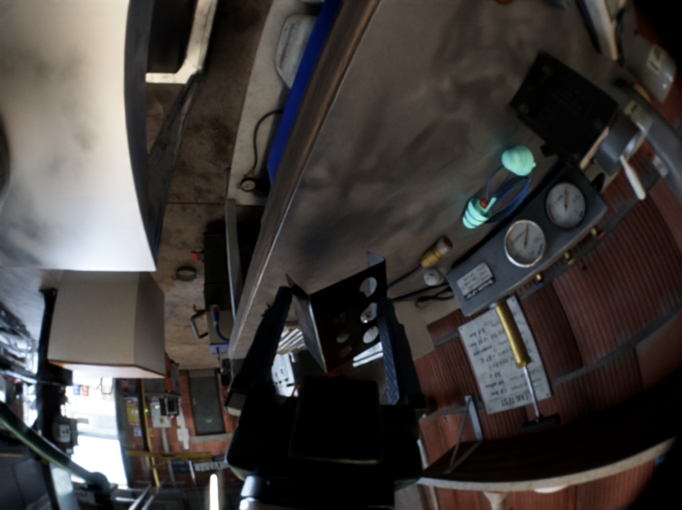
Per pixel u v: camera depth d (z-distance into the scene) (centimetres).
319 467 5.8
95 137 11.0
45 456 9.8
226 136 96.8
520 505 18.2
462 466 34.1
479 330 51.7
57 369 131.6
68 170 11.8
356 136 13.7
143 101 13.8
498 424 38.6
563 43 5.8
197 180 112.4
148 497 310.4
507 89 10.9
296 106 25.0
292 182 16.2
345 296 18.1
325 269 28.1
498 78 10.2
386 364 13.7
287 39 43.7
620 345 13.9
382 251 27.7
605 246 20.8
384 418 8.4
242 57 69.1
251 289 29.1
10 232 12.7
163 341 173.8
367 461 5.3
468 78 10.4
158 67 46.5
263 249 23.2
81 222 16.1
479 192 21.7
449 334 62.0
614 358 14.5
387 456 6.7
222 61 68.5
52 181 11.8
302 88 23.3
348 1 8.3
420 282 43.5
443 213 23.7
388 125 13.3
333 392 7.8
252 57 70.0
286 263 24.8
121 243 19.9
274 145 32.9
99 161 12.5
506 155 15.4
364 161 15.6
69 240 17.1
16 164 8.9
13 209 11.3
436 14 7.0
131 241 20.1
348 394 7.7
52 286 145.7
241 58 69.4
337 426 6.5
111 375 136.3
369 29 8.0
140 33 8.7
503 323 34.4
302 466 6.0
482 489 22.0
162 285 187.6
